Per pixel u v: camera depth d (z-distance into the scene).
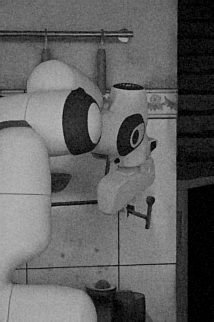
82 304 1.288
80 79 1.488
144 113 1.839
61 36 2.172
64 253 2.286
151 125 2.285
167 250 2.323
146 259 2.318
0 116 1.392
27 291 1.300
